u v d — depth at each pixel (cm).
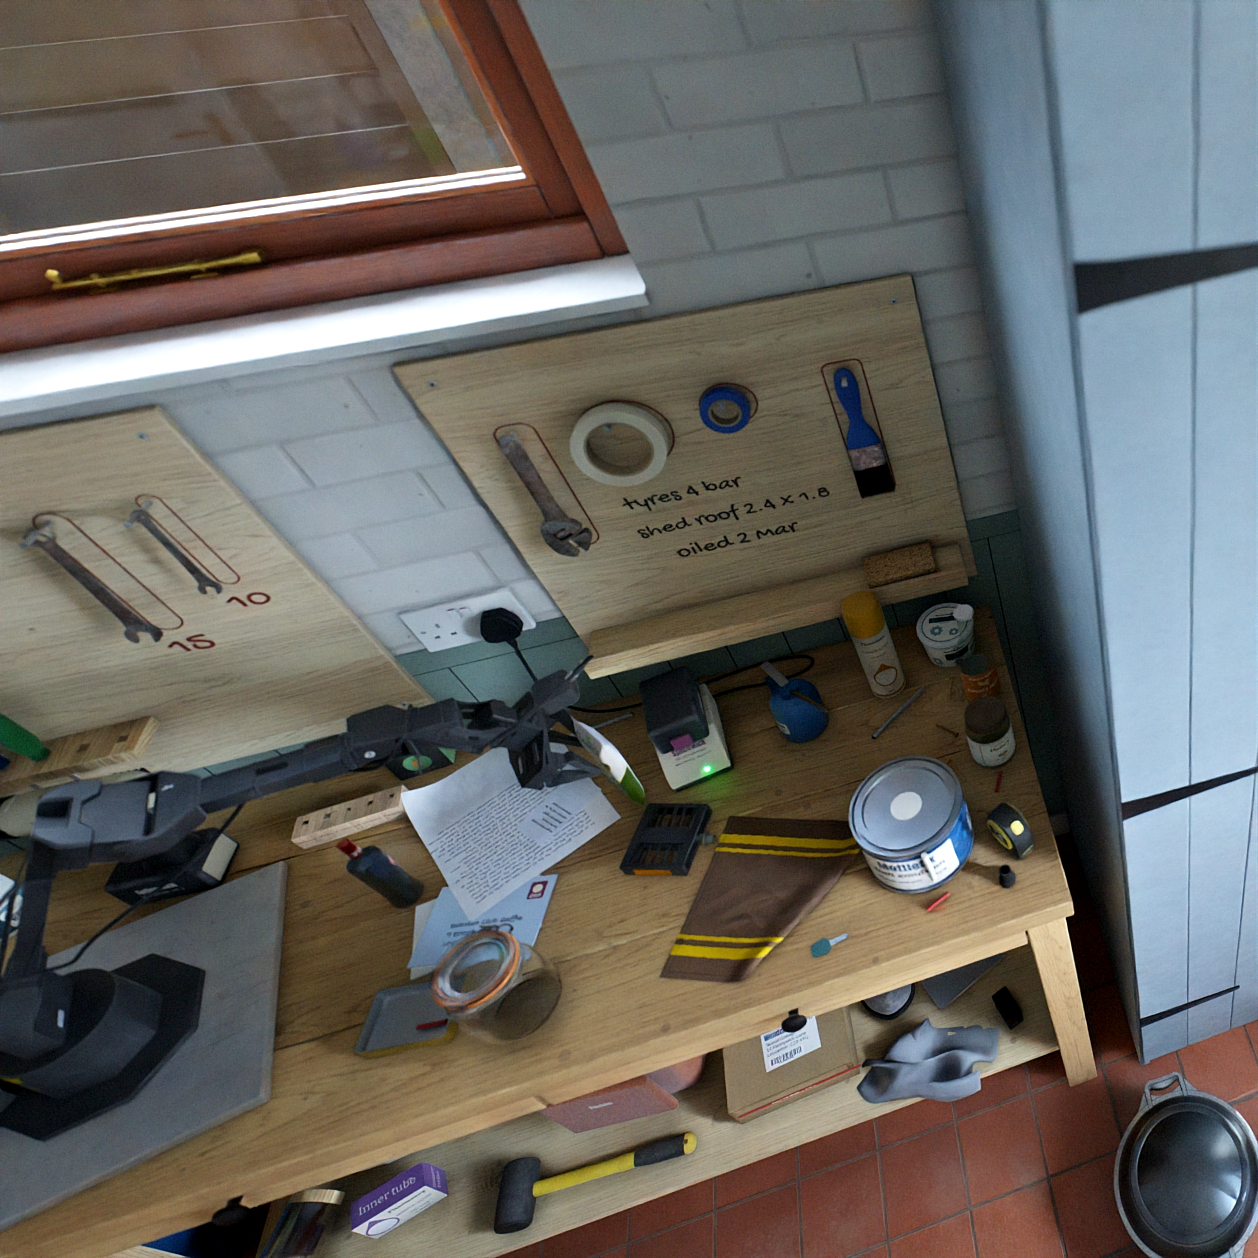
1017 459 140.4
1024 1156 187.3
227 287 111.6
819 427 137.2
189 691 132.4
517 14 104.0
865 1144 189.3
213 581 119.7
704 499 138.9
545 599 143.0
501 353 115.9
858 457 138.0
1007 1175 185.1
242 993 124.7
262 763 113.2
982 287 129.6
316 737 144.4
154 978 125.4
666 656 145.1
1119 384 76.2
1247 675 110.1
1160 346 75.0
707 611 150.5
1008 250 95.9
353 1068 119.4
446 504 127.9
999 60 74.8
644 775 149.3
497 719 124.5
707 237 116.1
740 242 117.8
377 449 120.1
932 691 160.1
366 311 114.7
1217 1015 186.8
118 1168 110.9
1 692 123.7
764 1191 184.1
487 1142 173.5
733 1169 171.2
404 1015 123.8
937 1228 179.2
